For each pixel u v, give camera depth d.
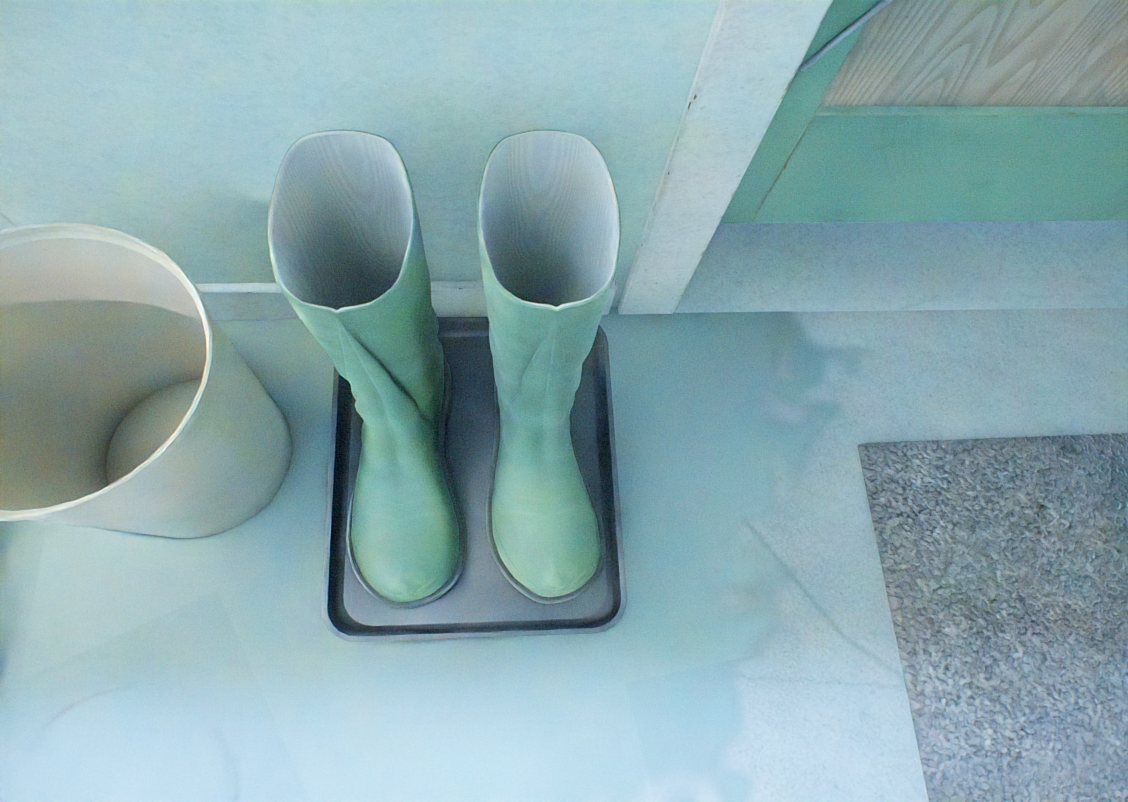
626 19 0.432
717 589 0.725
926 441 0.777
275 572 0.711
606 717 0.684
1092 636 0.720
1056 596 0.731
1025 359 0.820
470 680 0.688
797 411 0.788
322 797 0.652
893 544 0.740
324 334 0.465
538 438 0.650
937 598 0.725
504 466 0.678
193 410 0.479
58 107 0.485
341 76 0.467
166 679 0.677
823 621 0.720
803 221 0.844
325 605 0.683
